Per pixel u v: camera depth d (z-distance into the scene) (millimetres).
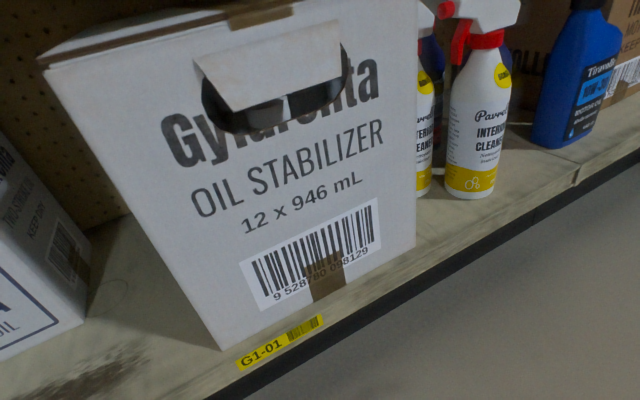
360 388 474
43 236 438
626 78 637
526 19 635
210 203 276
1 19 451
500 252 626
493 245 625
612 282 537
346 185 337
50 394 366
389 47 284
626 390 417
